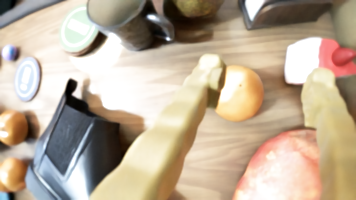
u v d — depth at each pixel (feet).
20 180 0.781
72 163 0.639
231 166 0.813
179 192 0.829
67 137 0.676
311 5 0.629
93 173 0.635
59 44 0.983
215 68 0.380
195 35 0.888
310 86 0.293
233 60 0.856
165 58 0.895
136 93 0.896
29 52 1.016
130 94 0.899
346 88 0.769
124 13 0.905
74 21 0.915
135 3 0.860
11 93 1.011
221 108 0.673
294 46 0.767
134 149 0.168
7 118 0.785
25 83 0.973
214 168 0.821
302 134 0.612
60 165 0.648
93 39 0.888
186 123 0.211
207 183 0.818
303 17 0.758
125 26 0.618
